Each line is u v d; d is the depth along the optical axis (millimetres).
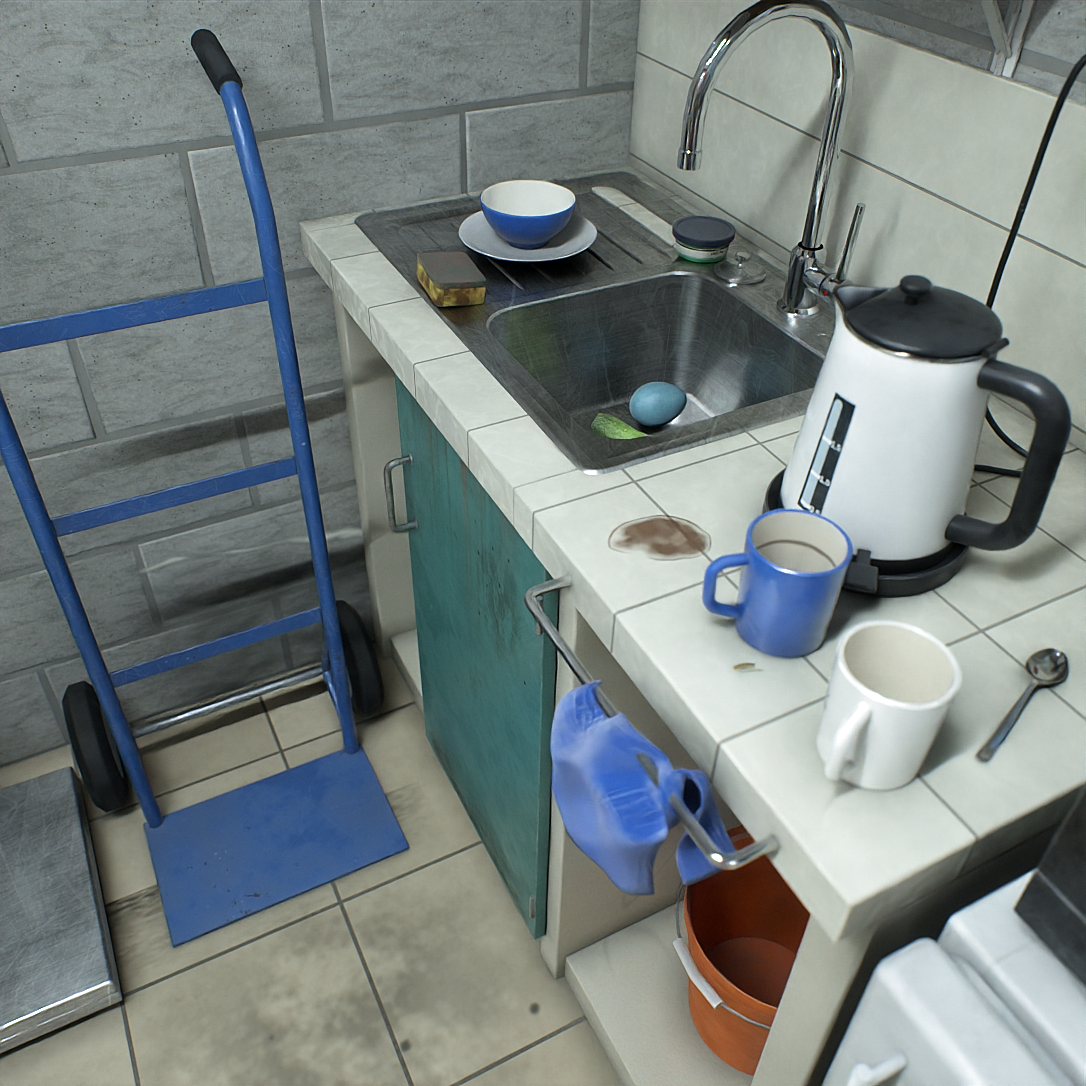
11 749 1757
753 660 797
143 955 1514
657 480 978
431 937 1544
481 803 1507
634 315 1338
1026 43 977
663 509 943
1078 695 775
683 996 1420
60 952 1433
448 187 1521
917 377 753
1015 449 1017
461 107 1460
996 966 650
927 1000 635
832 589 755
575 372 1343
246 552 1743
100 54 1215
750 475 987
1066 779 714
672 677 781
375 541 1791
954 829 681
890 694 735
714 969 1193
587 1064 1405
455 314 1227
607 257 1375
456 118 1464
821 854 664
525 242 1347
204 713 1733
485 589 1187
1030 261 1020
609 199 1524
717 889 1392
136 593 1687
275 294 1227
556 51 1476
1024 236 1019
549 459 1002
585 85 1530
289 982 1486
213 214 1384
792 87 1253
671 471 990
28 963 1420
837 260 1267
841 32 1034
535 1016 1455
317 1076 1387
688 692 770
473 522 1156
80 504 1545
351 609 1781
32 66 1190
